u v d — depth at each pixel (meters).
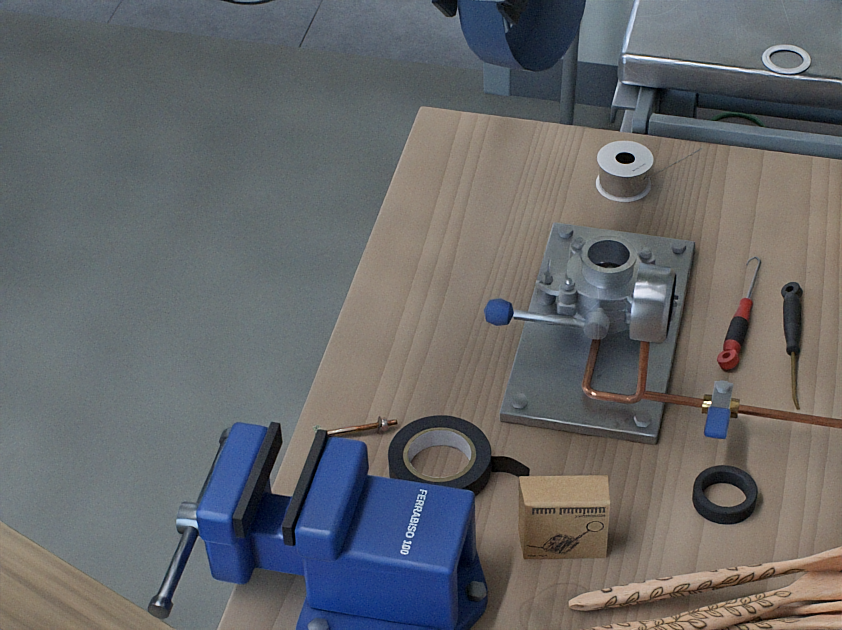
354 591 1.344
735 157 1.784
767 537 1.445
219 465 1.334
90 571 2.551
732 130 1.802
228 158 3.200
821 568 1.387
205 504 1.307
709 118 1.951
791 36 1.842
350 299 1.640
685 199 1.739
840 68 1.804
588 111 3.296
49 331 2.892
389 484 1.360
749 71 1.804
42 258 3.014
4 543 1.694
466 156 1.784
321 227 3.070
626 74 1.835
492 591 1.407
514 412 1.525
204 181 3.156
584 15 3.163
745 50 1.825
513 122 1.823
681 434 1.524
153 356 2.852
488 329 1.613
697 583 1.375
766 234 1.703
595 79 3.261
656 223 1.714
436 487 1.358
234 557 1.348
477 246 1.691
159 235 3.055
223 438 1.441
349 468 1.331
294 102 3.315
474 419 1.536
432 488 1.357
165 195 3.129
